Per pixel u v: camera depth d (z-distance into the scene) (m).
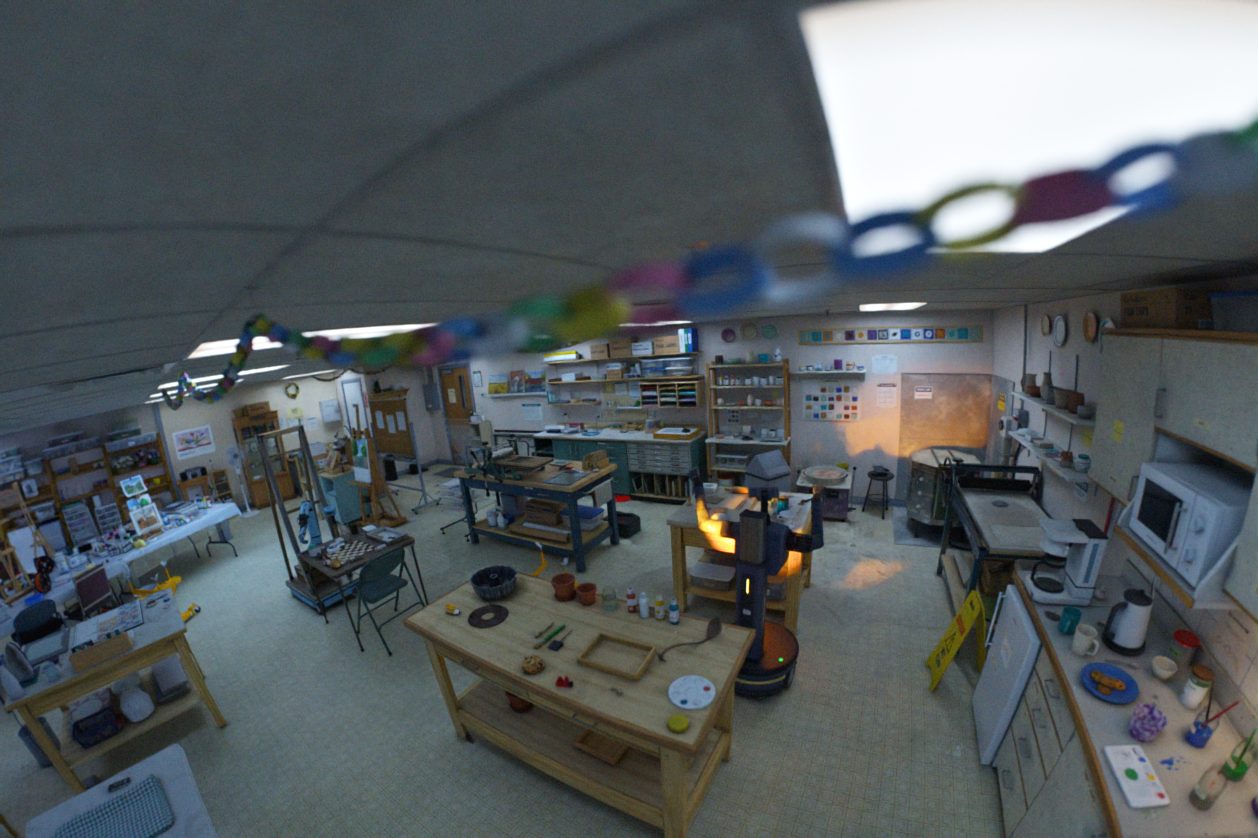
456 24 0.203
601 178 0.509
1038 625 1.317
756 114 0.354
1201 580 0.637
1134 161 0.113
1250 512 0.508
